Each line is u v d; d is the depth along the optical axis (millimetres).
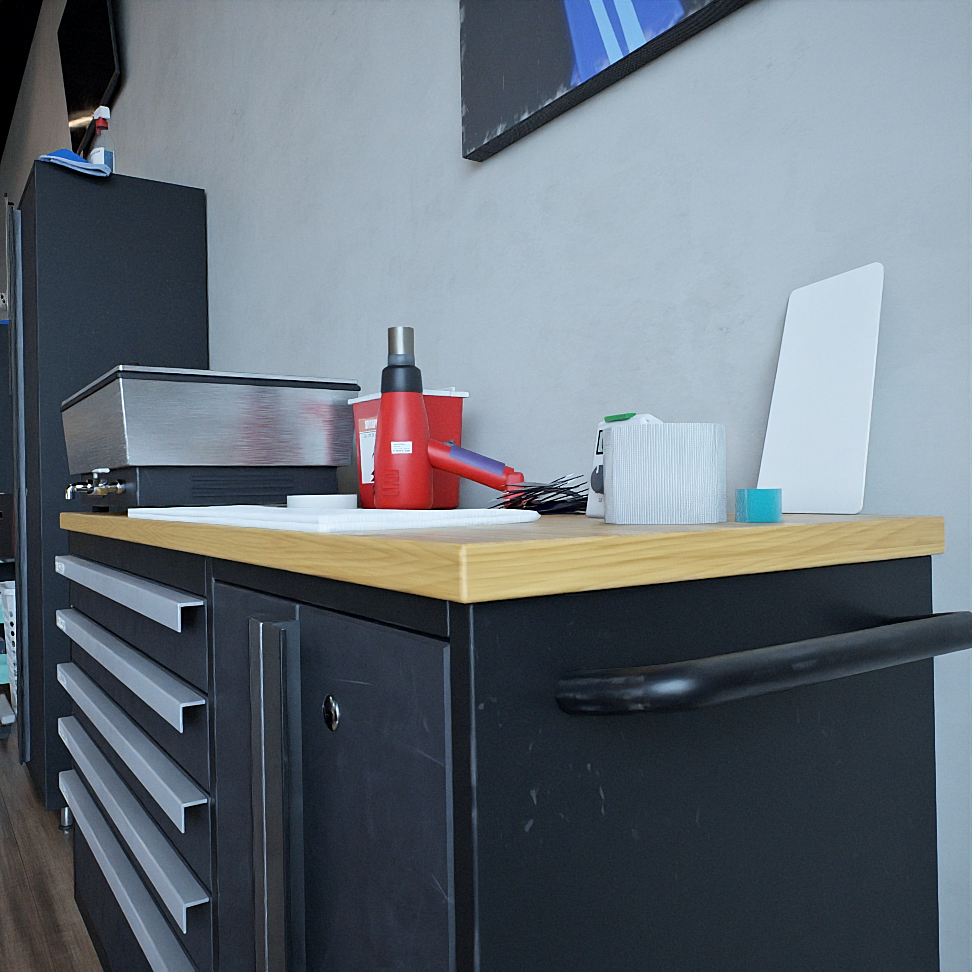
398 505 1113
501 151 1331
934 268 771
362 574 552
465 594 454
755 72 931
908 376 793
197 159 2725
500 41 1264
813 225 874
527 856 488
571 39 1129
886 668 685
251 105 2291
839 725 650
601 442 810
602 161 1138
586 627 514
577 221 1182
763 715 602
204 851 911
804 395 844
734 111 955
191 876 951
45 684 2370
